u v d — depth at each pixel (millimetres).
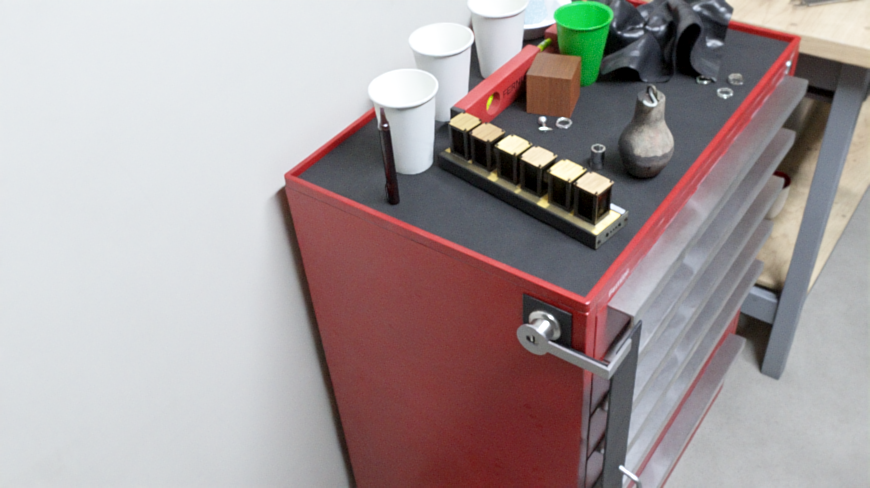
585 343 971
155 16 936
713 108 1210
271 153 1163
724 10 1306
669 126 1185
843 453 1876
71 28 860
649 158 1063
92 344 1024
